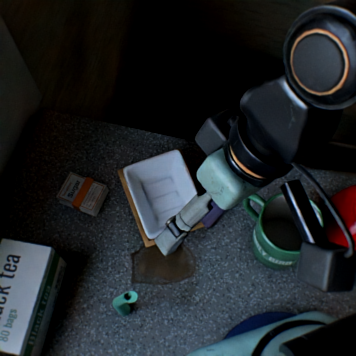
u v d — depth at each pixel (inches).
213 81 44.46
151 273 25.70
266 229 26.22
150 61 57.12
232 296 25.07
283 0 44.86
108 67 42.56
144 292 25.32
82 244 26.53
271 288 25.16
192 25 51.37
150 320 24.71
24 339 21.45
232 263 25.79
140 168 26.47
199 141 12.60
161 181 26.87
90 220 27.10
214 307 24.87
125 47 46.10
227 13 48.37
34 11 27.40
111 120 47.21
